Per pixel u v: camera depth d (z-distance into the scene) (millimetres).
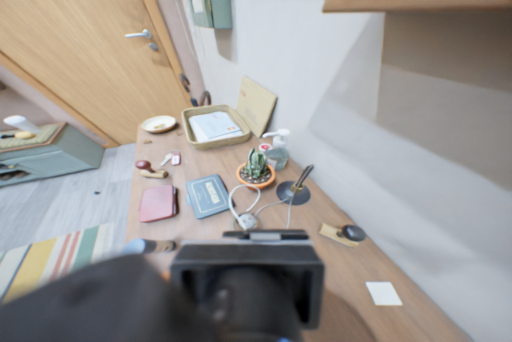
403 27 135
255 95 433
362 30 163
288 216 291
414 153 163
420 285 215
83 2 775
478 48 107
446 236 166
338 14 177
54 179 1284
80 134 1323
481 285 155
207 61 885
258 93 416
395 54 146
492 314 156
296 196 306
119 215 1043
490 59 104
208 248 105
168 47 1025
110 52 967
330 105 236
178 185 349
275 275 92
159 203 294
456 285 175
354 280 221
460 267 165
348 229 214
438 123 138
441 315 194
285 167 386
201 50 916
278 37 281
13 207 1098
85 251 882
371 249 249
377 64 162
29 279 790
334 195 311
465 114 123
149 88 1220
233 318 65
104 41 917
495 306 151
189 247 106
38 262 845
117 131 1456
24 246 905
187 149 443
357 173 239
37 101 1063
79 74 1011
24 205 1108
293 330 66
